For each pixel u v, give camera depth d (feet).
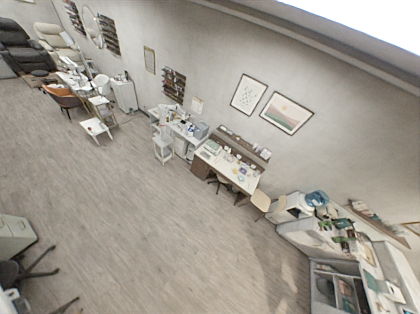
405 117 3.135
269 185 7.789
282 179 6.945
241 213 7.969
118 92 9.391
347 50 3.099
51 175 6.062
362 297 4.244
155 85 8.429
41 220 4.844
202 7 4.360
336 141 4.448
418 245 4.662
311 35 3.322
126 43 7.632
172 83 7.418
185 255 5.698
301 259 6.983
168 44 6.056
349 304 4.689
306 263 6.899
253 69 4.704
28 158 6.199
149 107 10.455
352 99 3.581
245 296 5.243
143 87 9.332
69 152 7.162
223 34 4.538
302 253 7.239
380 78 3.032
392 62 2.674
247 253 6.483
